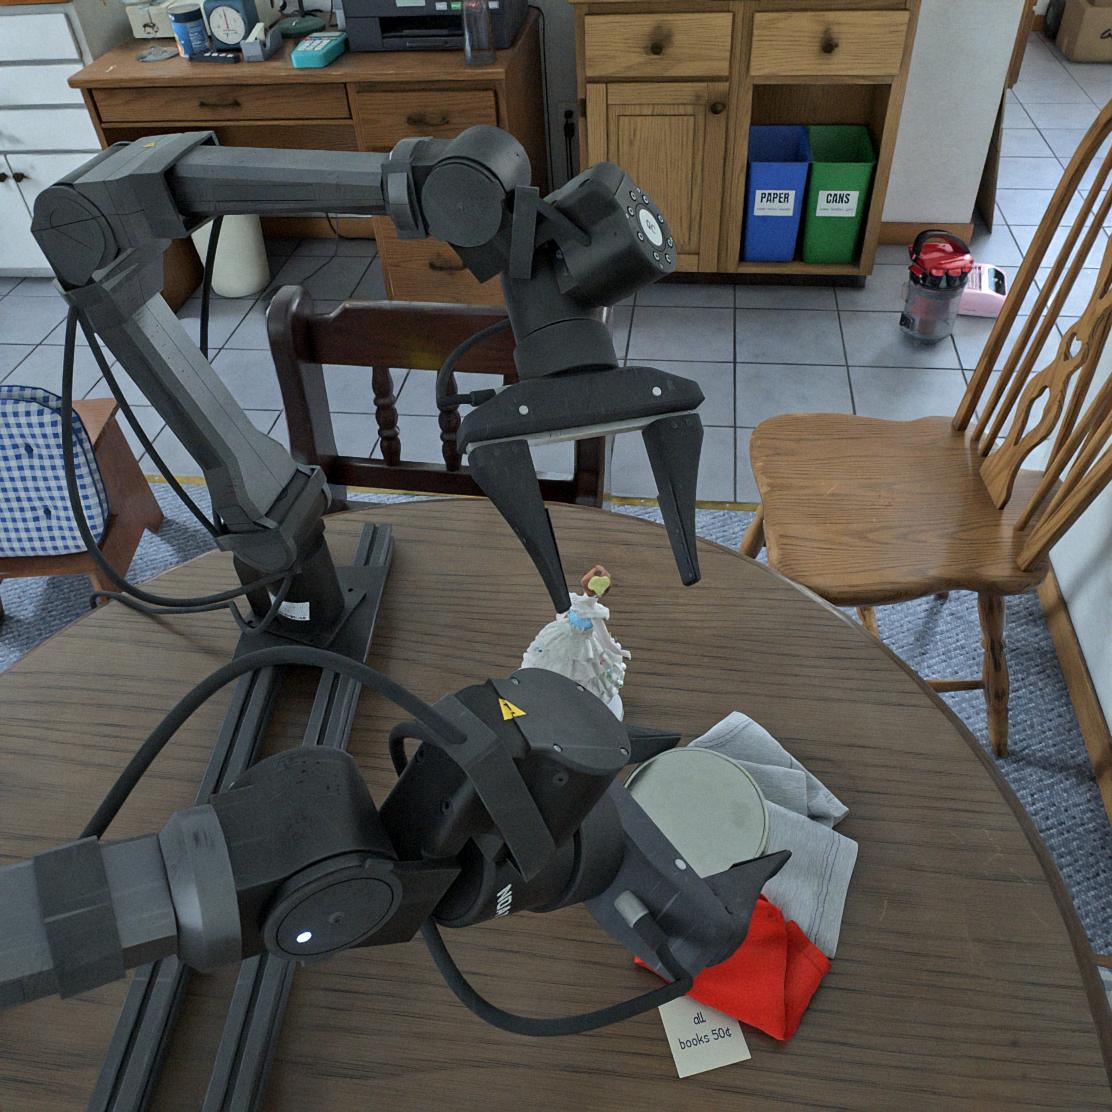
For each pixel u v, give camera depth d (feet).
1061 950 2.219
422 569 3.290
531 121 8.995
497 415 1.810
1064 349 4.408
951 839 2.444
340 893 1.064
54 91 8.886
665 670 2.906
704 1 7.742
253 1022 2.089
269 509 2.591
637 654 2.958
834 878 2.358
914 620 6.258
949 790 2.549
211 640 3.095
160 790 2.680
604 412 1.882
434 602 3.170
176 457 8.029
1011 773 5.374
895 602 4.514
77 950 0.945
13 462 5.908
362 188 1.859
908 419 7.884
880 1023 2.124
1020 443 4.688
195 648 3.073
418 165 1.802
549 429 1.891
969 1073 2.037
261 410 8.498
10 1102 2.090
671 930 1.383
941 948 2.240
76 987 0.962
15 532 6.129
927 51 8.891
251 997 2.146
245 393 8.702
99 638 3.127
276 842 1.068
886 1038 2.100
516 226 1.806
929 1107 1.994
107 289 2.131
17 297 10.390
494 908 1.246
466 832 1.160
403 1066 2.111
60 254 2.071
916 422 5.417
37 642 6.524
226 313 9.846
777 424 5.467
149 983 2.179
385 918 1.143
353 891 1.074
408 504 3.553
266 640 2.904
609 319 4.024
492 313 4.132
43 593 6.882
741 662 2.913
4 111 9.096
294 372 4.313
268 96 8.076
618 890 1.416
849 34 7.705
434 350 4.272
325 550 2.790
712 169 8.624
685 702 2.813
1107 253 4.156
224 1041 2.061
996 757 5.457
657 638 3.002
